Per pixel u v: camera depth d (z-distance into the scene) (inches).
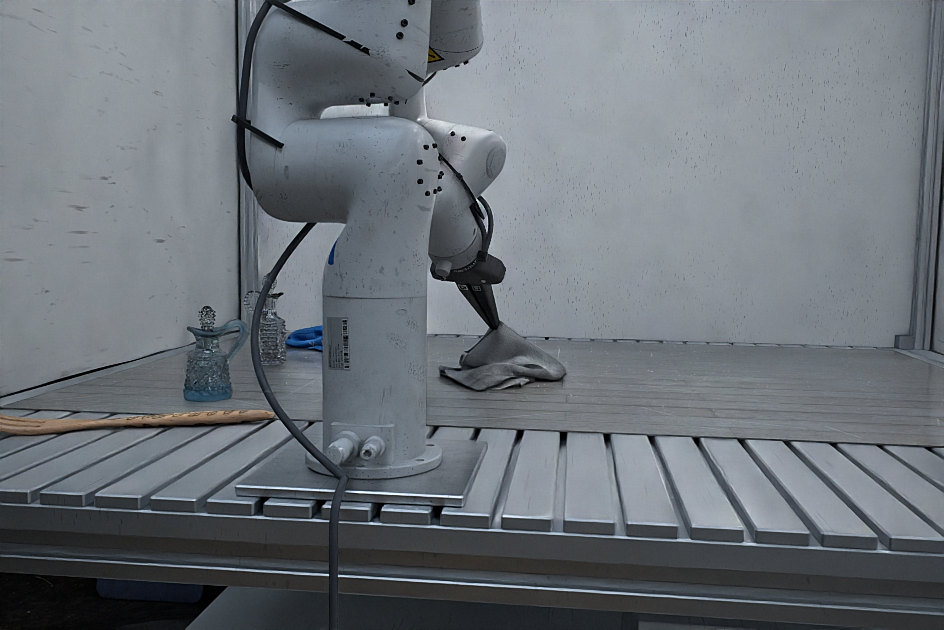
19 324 46.10
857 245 70.67
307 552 28.14
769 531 25.95
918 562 25.52
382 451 29.25
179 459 32.83
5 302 44.91
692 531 26.22
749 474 31.97
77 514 28.53
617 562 26.57
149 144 59.55
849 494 29.66
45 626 85.83
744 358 62.48
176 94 63.07
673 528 26.28
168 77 62.07
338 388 29.85
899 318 71.00
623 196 72.90
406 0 29.25
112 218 55.12
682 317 72.94
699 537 26.21
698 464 33.27
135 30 57.11
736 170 71.37
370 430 29.47
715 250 72.07
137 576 28.91
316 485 28.42
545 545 26.79
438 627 66.53
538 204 73.66
